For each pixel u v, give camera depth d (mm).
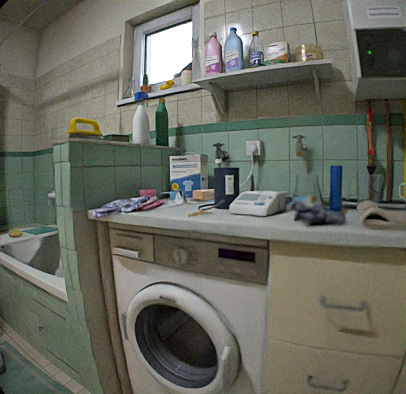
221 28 1275
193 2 1429
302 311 595
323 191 1139
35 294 1140
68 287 907
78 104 1869
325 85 1079
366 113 1012
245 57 1236
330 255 555
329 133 1099
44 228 1985
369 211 515
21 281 1213
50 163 2125
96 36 1739
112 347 1004
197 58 1449
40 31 2154
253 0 1172
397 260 484
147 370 891
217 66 1179
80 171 867
